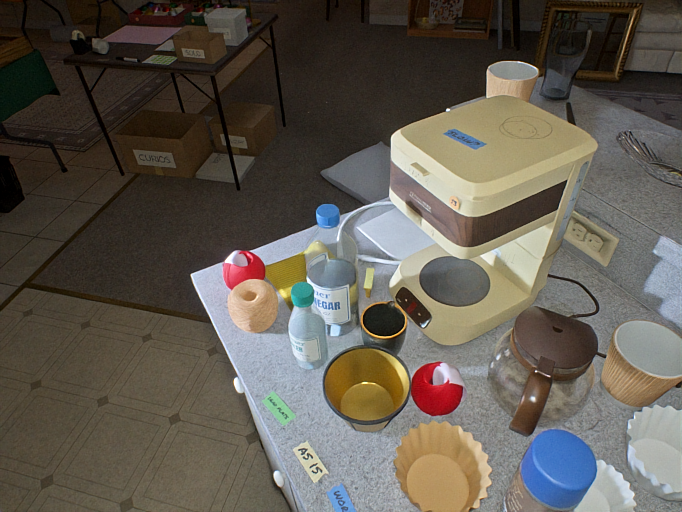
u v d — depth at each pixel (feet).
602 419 2.343
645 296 2.830
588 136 2.195
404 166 2.281
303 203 8.759
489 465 2.202
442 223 2.178
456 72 12.768
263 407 2.462
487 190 1.958
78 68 8.205
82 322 6.875
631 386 2.221
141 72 13.570
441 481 2.156
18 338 6.706
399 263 3.175
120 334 6.686
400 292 2.882
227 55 7.862
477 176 1.995
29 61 8.007
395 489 2.141
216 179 9.391
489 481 1.964
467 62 13.231
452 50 13.920
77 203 9.038
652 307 2.816
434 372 2.359
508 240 2.250
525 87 3.154
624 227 2.686
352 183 8.678
